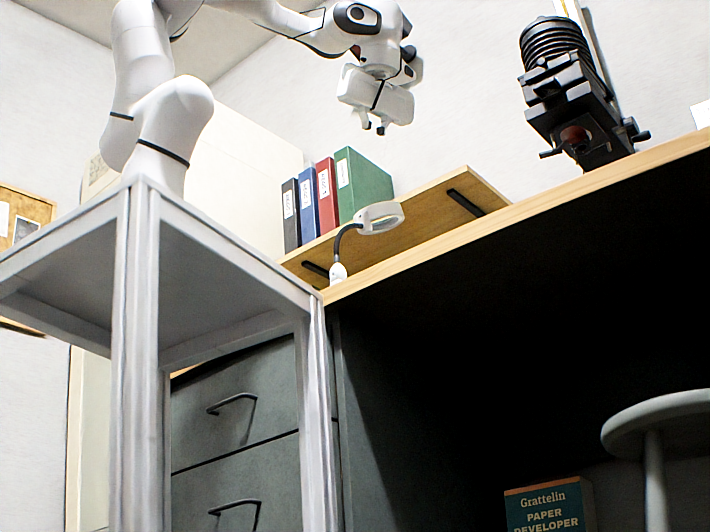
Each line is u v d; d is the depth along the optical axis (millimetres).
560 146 1423
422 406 1641
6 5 2411
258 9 1421
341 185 2072
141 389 910
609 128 1459
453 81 2108
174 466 1764
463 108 2074
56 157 2493
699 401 975
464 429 1755
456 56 2107
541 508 1550
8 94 2378
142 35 1266
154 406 925
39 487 2276
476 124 2037
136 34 1266
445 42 2141
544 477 1808
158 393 1472
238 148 2271
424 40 2202
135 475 882
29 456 2267
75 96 2590
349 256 2163
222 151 2217
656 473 1039
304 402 1269
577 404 1732
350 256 2163
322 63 2528
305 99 2568
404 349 1632
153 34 1274
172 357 1460
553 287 1399
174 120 1232
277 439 1539
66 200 2501
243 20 2646
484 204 1903
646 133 1495
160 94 1230
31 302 1236
